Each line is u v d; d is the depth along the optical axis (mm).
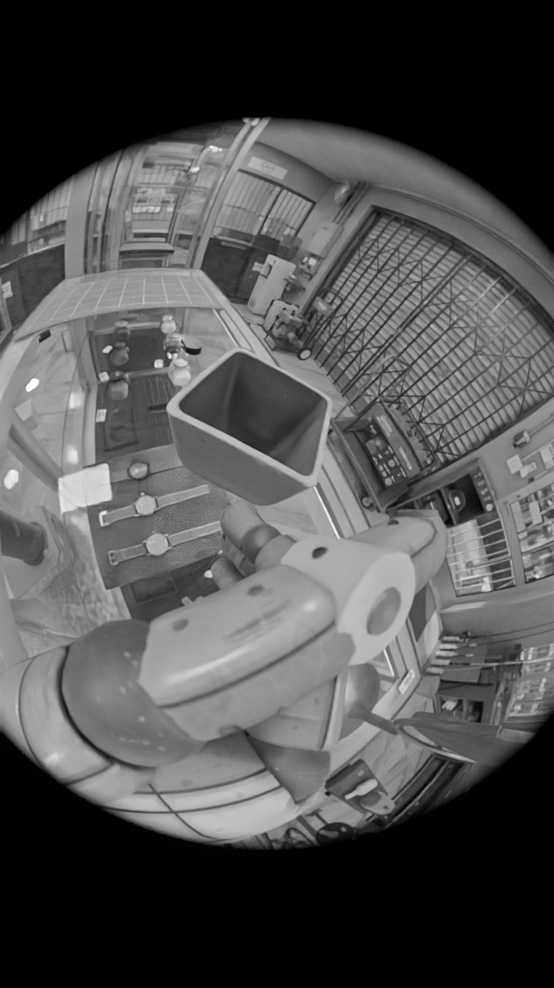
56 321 160
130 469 343
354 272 1490
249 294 2343
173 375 451
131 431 656
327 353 2309
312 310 2093
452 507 1141
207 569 586
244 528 63
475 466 960
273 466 99
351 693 124
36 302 717
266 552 54
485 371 868
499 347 725
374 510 1648
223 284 2032
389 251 1027
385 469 1335
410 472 1166
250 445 200
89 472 312
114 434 619
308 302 2045
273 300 1866
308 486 103
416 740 51
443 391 1345
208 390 125
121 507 319
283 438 190
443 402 1286
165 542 324
